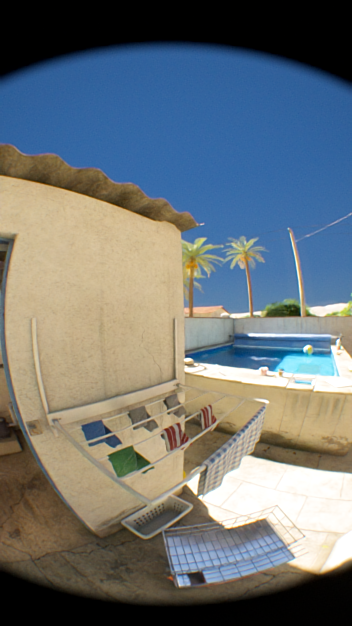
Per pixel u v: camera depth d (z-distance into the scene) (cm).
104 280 69.3
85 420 61.1
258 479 110.4
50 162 39.0
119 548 38.0
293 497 76.0
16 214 42.5
